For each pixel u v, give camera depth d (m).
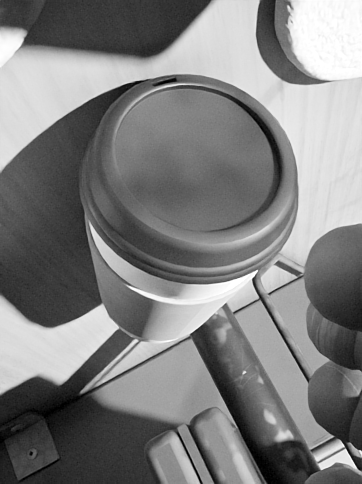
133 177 0.150
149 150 0.154
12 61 0.144
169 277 0.150
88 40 0.149
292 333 0.387
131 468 0.372
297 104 0.220
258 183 0.157
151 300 0.172
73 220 0.215
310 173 0.276
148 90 0.159
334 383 0.078
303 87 0.213
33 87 0.154
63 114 0.167
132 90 0.159
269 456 0.256
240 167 0.158
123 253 0.150
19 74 0.148
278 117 0.222
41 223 0.207
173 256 0.146
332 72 0.197
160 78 0.162
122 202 0.144
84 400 0.395
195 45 0.169
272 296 0.400
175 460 0.234
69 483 0.375
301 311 0.392
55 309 0.270
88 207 0.154
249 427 0.263
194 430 0.238
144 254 0.148
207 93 0.166
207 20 0.163
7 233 0.203
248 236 0.147
